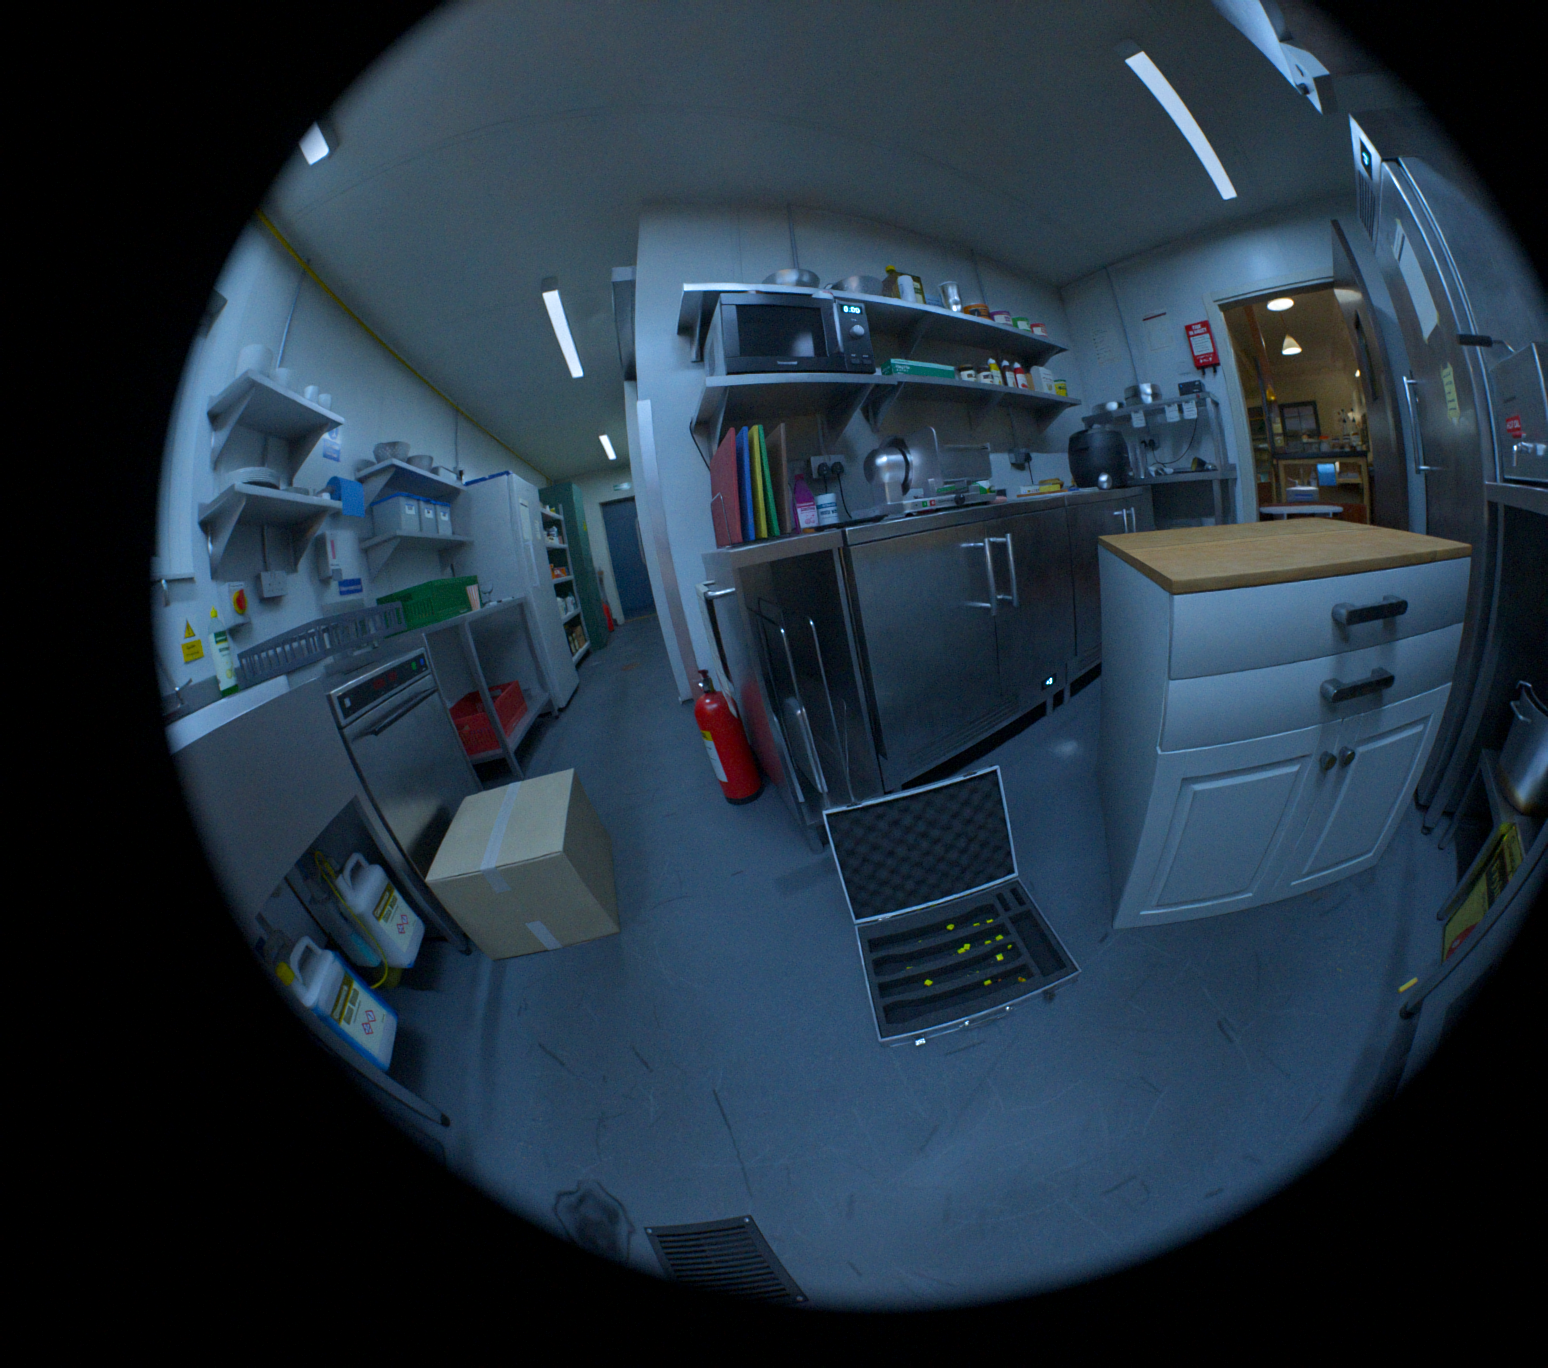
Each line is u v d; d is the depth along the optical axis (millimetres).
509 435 2853
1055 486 1732
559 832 683
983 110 826
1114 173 1090
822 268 1504
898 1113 276
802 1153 188
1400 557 277
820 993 561
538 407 2608
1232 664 433
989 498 1370
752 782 1309
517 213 739
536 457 3778
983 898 729
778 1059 393
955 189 1366
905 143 1037
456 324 1120
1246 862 450
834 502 1495
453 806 704
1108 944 545
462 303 1014
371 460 888
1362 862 318
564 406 2825
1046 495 1416
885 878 749
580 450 4182
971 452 1303
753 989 565
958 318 1600
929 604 1082
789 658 939
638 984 526
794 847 1053
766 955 664
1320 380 3946
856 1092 325
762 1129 230
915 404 1807
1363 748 336
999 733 1524
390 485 1055
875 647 1004
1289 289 1093
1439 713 232
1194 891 499
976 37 454
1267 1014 201
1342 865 349
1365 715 331
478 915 443
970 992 521
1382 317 645
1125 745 742
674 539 1325
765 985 578
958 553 1123
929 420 1853
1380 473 920
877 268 1646
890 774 1117
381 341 744
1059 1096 250
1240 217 1086
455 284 866
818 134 936
